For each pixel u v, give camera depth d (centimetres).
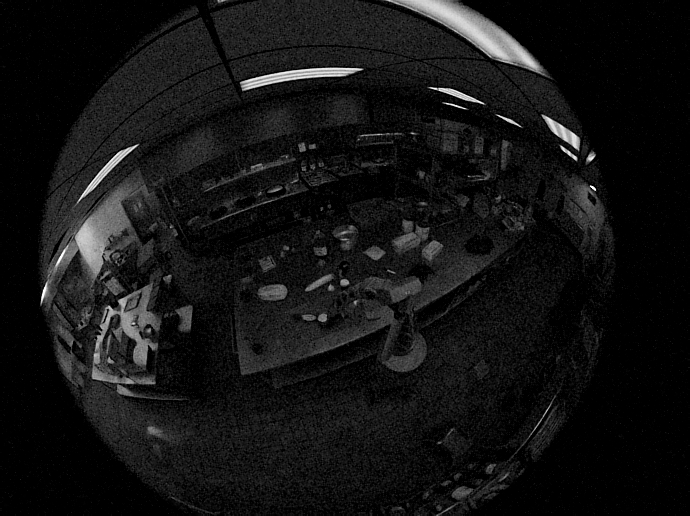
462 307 231.1
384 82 181.4
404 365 108.4
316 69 111.7
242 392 186.0
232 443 131.1
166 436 109.2
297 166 427.8
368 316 147.1
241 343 143.7
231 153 351.2
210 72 52.5
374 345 195.7
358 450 127.1
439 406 145.2
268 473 104.6
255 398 180.8
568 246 239.4
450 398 147.8
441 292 154.8
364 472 103.8
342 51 67.2
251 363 130.2
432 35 26.6
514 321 185.8
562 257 224.9
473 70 49.3
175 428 126.4
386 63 89.4
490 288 240.3
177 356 195.0
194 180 350.6
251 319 160.8
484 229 209.5
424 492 56.2
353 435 142.0
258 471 105.1
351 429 147.8
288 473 107.0
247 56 50.5
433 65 69.9
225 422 152.4
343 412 164.2
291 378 178.2
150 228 539.1
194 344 237.0
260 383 195.9
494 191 260.6
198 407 162.1
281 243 235.0
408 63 80.3
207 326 261.7
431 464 91.2
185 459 89.9
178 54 18.7
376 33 38.3
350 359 188.1
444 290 155.6
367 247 210.4
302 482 97.6
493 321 199.9
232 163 366.6
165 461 68.7
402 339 103.7
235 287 191.2
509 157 630.3
